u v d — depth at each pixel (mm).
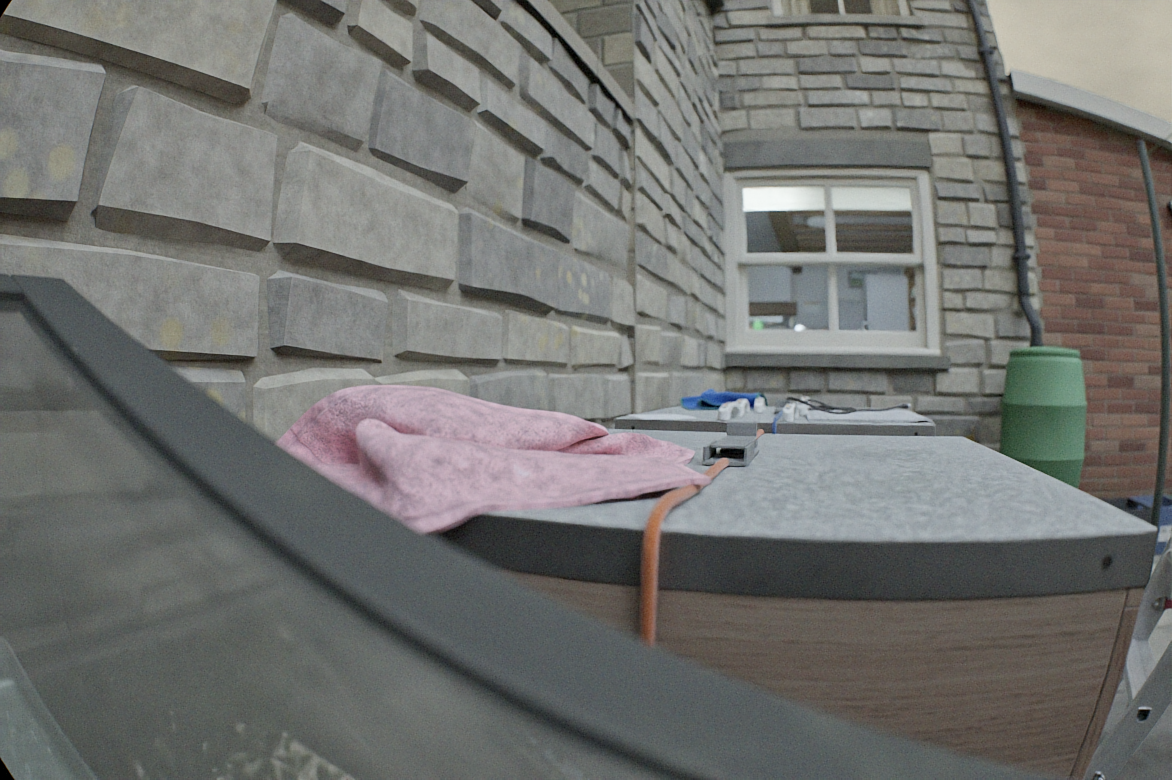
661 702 113
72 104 344
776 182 3401
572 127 1434
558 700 104
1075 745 206
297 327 674
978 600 232
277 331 653
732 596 271
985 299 2972
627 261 1901
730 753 101
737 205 3481
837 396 3284
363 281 808
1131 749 724
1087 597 212
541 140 1263
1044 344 2859
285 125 640
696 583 275
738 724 111
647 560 275
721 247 3302
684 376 2480
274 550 125
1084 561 213
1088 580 211
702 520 296
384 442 332
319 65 656
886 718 245
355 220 758
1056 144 2761
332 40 664
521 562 304
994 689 227
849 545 252
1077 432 2359
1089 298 2742
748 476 428
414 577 131
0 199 296
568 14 1955
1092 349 2745
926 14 2978
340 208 728
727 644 271
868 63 3138
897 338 3244
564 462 377
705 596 275
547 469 366
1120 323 2671
